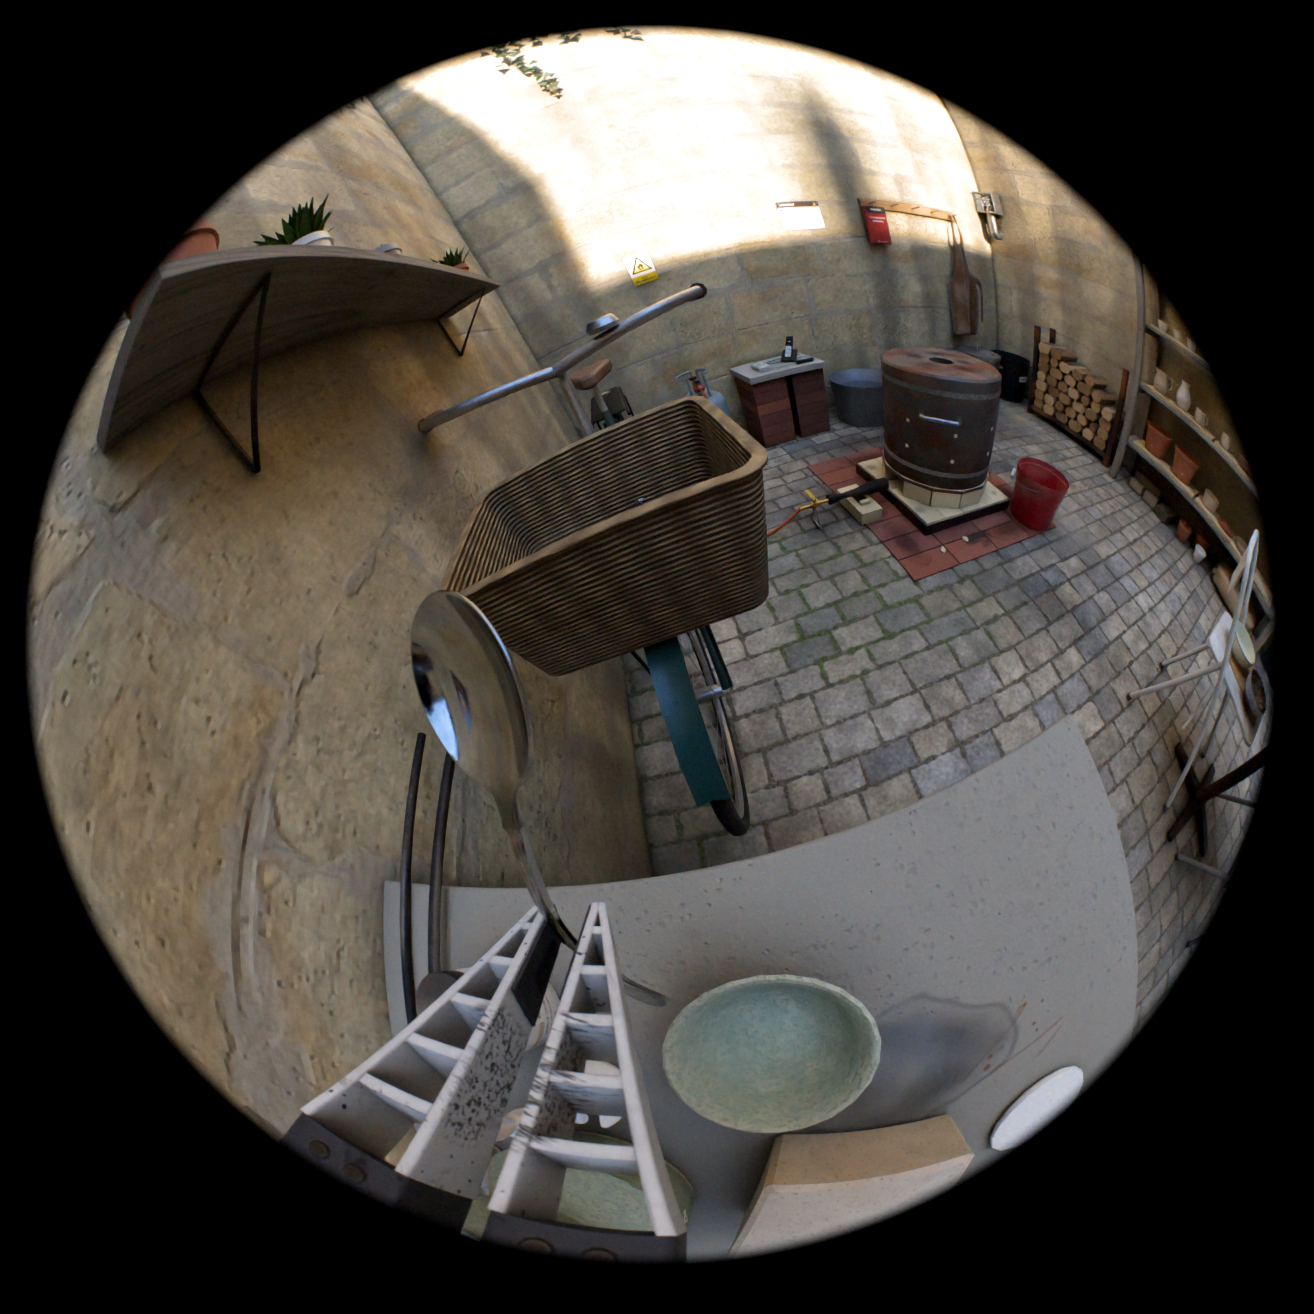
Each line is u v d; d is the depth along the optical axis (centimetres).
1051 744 14.3
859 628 114.2
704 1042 11.7
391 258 22.5
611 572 34.6
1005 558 101.8
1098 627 68.3
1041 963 7.0
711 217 105.9
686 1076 9.7
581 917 20.5
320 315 22.4
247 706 19.9
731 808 55.7
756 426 198.1
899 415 105.1
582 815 73.9
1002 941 9.6
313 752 26.1
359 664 35.9
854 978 12.8
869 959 13.1
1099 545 78.7
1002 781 15.1
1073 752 13.0
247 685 20.5
